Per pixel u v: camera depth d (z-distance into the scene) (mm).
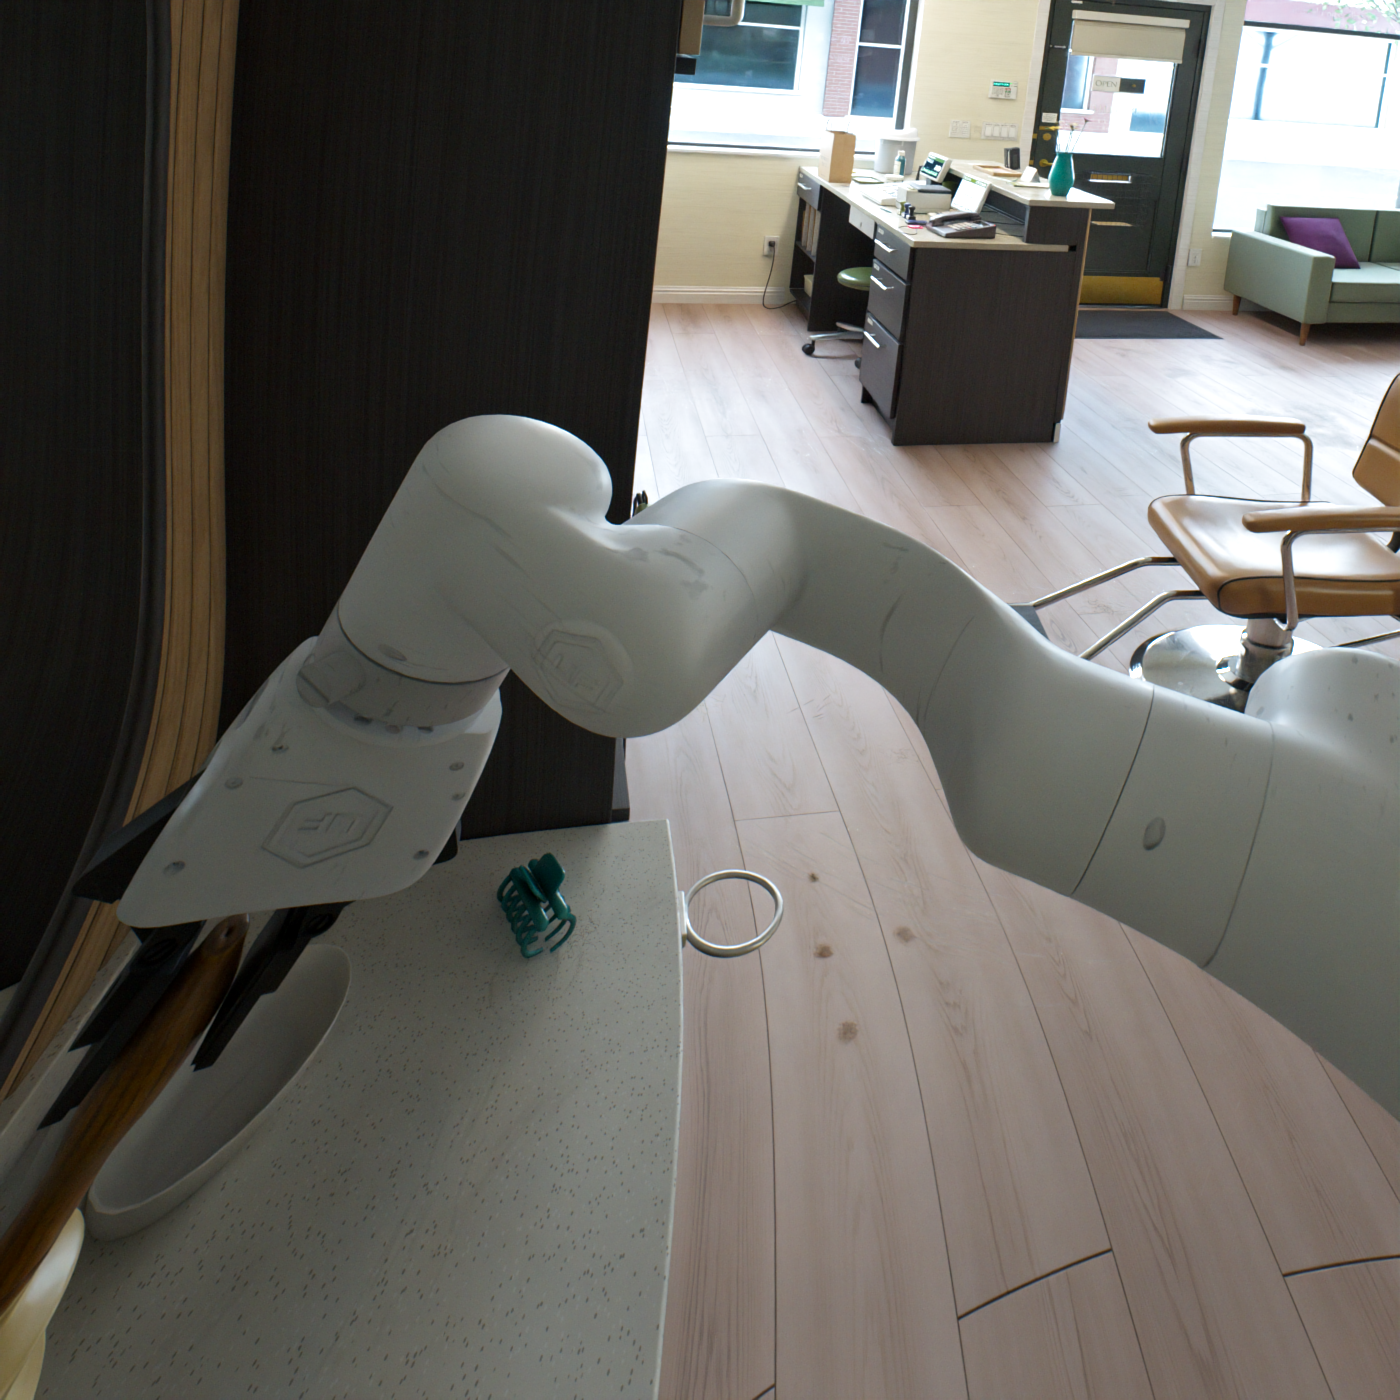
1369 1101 1702
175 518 803
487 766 1040
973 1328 1469
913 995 1707
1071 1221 1535
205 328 869
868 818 2078
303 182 935
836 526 473
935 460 4029
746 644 411
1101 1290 1504
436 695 420
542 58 973
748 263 6065
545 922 925
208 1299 812
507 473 414
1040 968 1768
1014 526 3523
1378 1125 1684
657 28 996
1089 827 341
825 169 5509
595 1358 777
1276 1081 1690
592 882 1002
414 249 966
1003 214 4852
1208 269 6829
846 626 467
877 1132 1565
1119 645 2832
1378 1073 323
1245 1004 1766
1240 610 2345
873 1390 1436
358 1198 828
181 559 820
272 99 920
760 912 1822
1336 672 417
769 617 431
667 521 431
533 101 976
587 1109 848
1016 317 4203
